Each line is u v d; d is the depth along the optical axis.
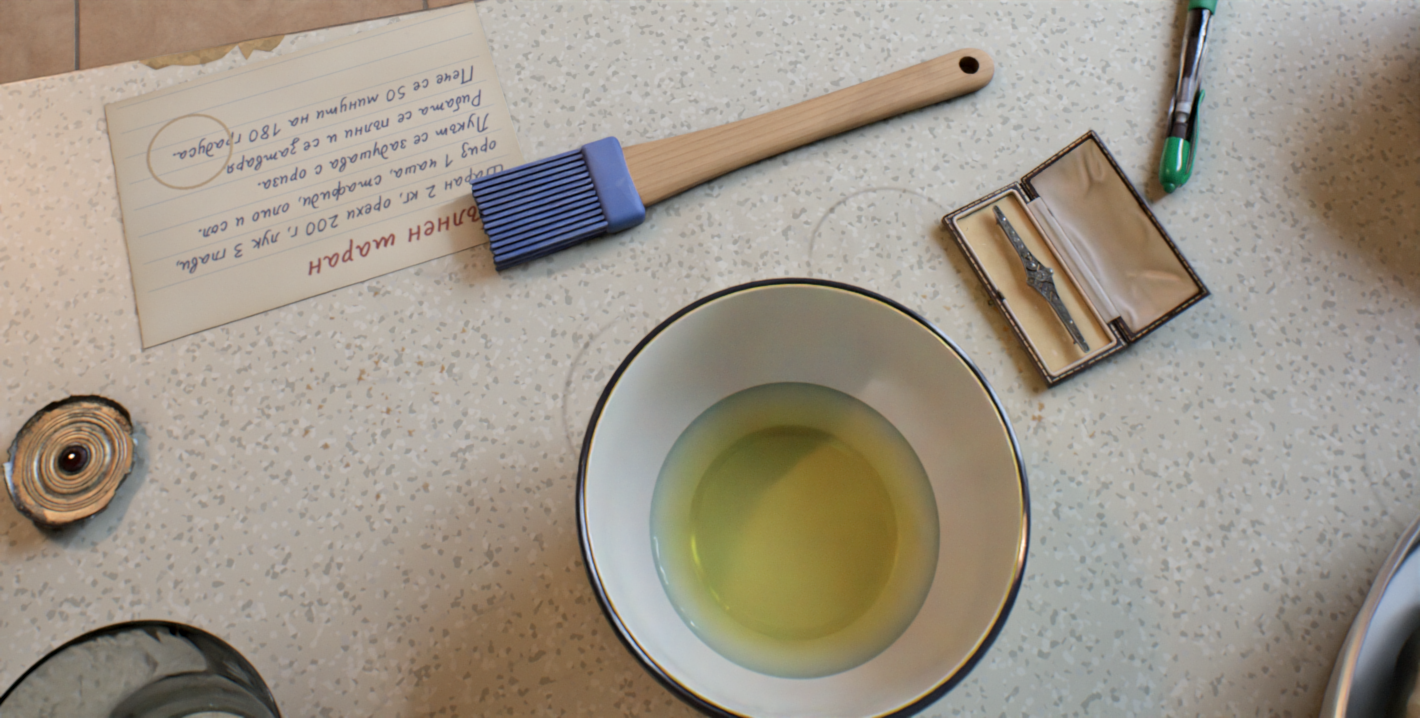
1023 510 0.472
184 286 0.572
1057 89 0.615
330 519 0.528
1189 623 0.511
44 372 0.555
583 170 0.585
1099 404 0.549
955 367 0.499
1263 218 0.586
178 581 0.518
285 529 0.527
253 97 0.613
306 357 0.558
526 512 0.530
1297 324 0.564
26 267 0.576
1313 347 0.559
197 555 0.522
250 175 0.595
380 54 0.623
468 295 0.570
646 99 0.613
